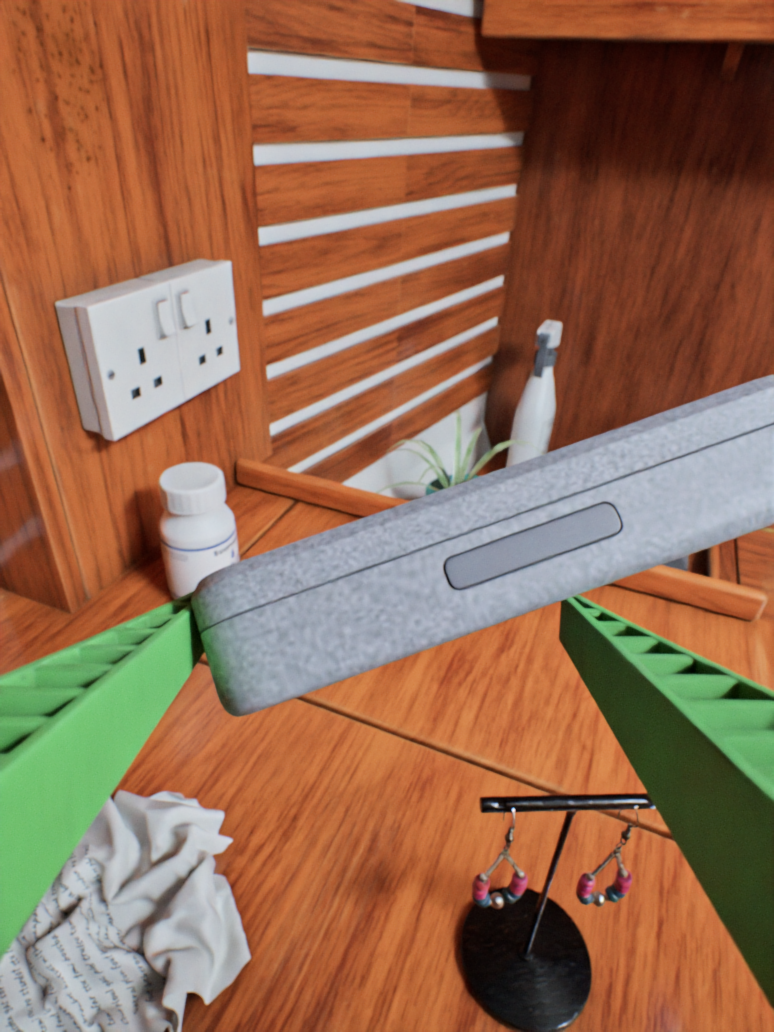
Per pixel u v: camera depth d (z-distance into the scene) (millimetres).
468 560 119
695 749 79
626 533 120
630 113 874
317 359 719
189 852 304
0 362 372
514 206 974
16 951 290
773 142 834
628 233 942
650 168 895
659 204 911
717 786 74
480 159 850
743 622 499
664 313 975
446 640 119
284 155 586
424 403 952
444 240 845
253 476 617
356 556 120
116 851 313
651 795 93
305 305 668
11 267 363
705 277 932
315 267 661
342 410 786
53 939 279
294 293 657
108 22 384
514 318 1062
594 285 992
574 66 873
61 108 369
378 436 877
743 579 892
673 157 880
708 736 77
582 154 917
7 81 338
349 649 117
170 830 324
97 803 89
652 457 123
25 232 366
